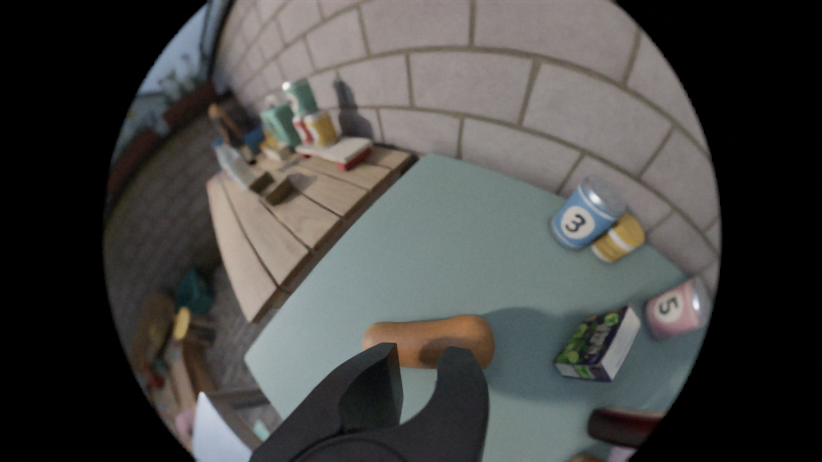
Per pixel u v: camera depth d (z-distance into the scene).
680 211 0.112
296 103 0.330
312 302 0.210
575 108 0.171
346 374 0.069
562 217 0.208
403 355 0.130
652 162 0.126
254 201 0.411
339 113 0.471
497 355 0.156
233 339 0.766
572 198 0.187
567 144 0.221
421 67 0.257
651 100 0.076
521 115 0.237
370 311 0.199
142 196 0.411
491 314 0.183
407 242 0.253
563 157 0.240
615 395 0.089
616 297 0.159
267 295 0.239
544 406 0.113
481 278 0.210
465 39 0.182
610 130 0.154
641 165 0.144
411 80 0.291
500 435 0.105
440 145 0.386
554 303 0.177
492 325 0.175
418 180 0.336
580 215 0.174
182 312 0.601
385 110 0.384
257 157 0.648
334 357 0.168
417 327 0.145
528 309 0.179
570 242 0.204
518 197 0.287
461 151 0.370
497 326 0.174
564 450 0.074
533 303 0.182
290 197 0.390
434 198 0.301
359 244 0.259
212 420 0.114
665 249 0.166
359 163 0.439
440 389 0.058
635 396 0.073
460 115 0.303
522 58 0.165
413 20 0.185
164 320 0.580
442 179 0.331
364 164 0.432
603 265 0.190
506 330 0.170
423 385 0.147
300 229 0.318
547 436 0.092
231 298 0.943
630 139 0.137
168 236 0.679
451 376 0.066
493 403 0.127
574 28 0.087
